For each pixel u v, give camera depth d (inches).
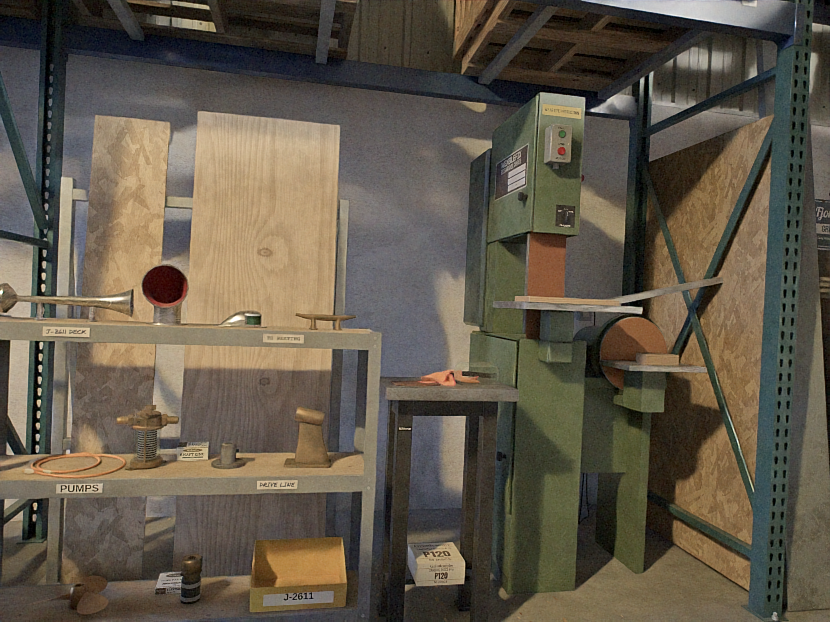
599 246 133.08
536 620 82.94
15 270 109.02
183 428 86.38
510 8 91.29
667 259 116.69
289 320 90.57
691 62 137.75
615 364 89.67
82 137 110.87
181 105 114.34
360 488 73.94
